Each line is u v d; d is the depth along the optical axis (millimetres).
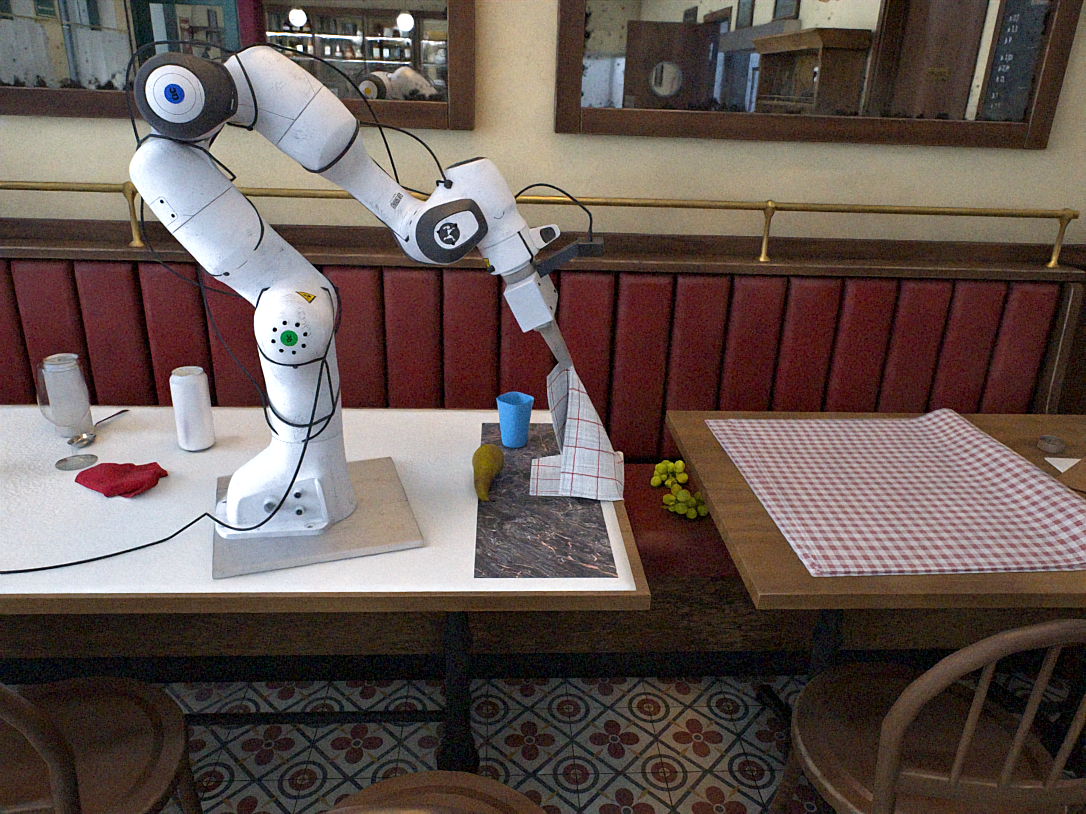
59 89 1902
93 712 1287
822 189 2130
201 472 1454
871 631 2015
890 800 1051
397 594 1132
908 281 2117
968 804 1179
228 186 1108
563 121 1992
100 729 1255
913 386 2216
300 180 2045
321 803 1680
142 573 1157
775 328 2135
